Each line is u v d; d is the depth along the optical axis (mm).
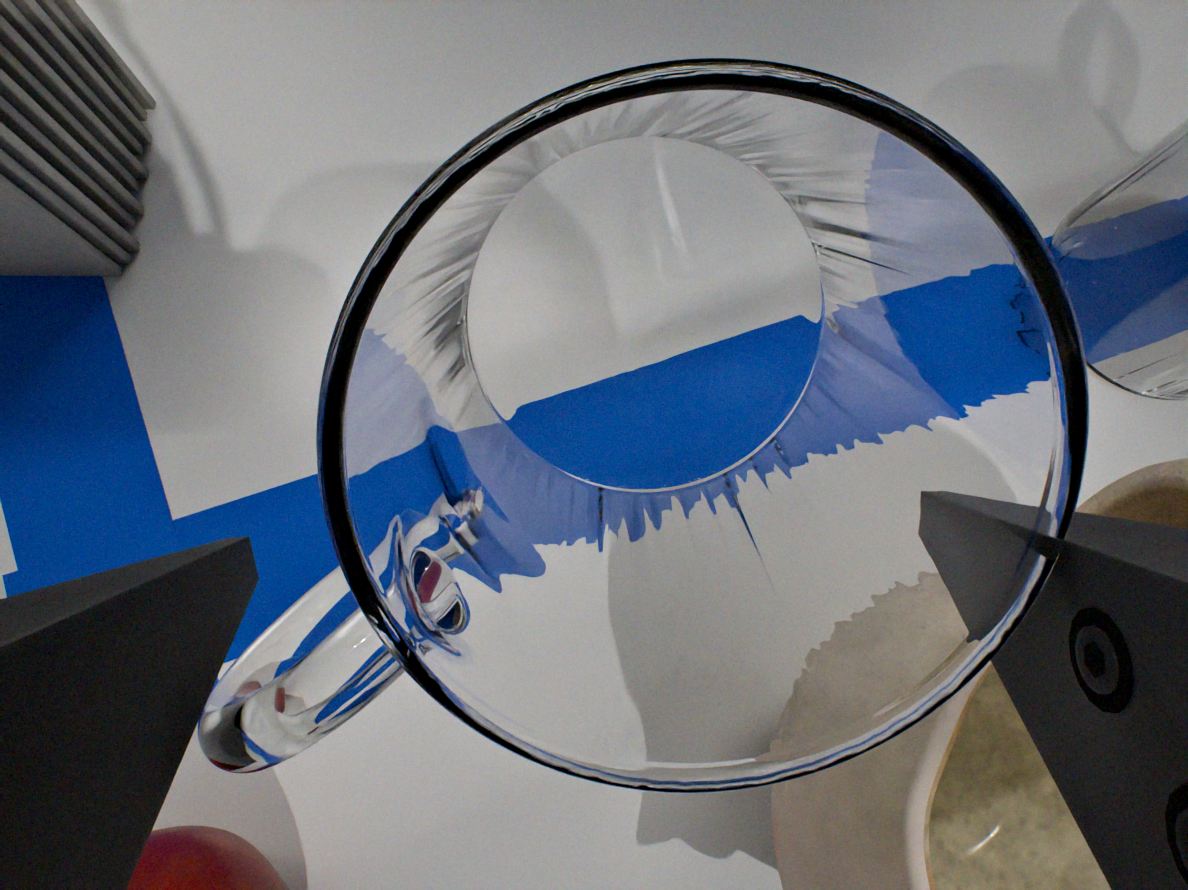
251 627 206
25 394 215
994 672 197
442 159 234
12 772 59
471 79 240
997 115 246
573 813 200
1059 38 252
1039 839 192
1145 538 70
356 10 243
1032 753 198
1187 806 57
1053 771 75
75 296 221
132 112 228
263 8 242
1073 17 254
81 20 198
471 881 196
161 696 79
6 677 59
